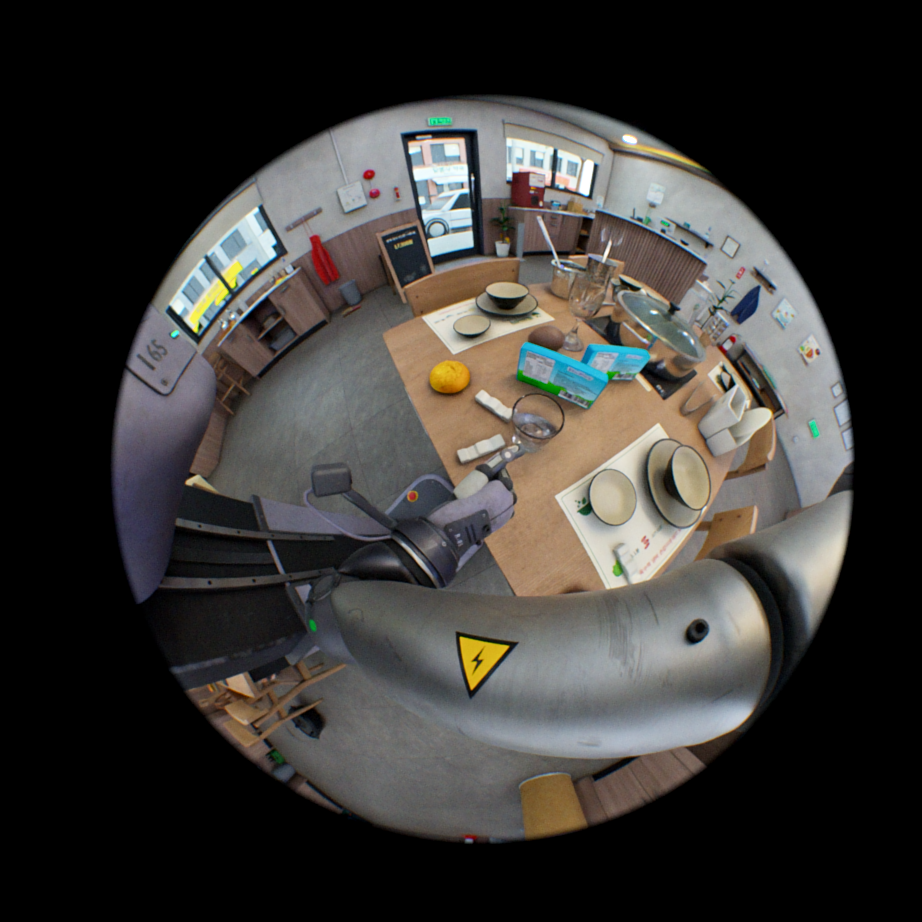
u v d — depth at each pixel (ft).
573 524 0.867
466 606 0.207
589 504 0.891
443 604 0.217
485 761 1.439
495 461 0.611
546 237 1.057
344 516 1.449
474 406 1.092
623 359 0.938
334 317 5.995
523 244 6.210
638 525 0.837
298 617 0.468
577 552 0.826
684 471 0.834
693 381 1.138
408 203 3.409
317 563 0.799
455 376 1.044
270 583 0.450
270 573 0.496
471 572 2.959
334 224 2.811
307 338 5.730
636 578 0.721
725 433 0.762
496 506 0.545
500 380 1.144
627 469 0.932
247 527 0.519
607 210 3.168
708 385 1.130
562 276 1.256
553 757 1.350
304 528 0.904
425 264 4.756
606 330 1.310
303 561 0.718
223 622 0.167
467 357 1.223
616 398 1.078
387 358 4.581
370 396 4.187
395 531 0.446
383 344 4.815
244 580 0.341
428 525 0.450
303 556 0.742
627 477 0.841
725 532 0.751
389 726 1.820
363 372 4.491
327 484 0.330
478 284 1.665
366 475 3.563
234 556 0.364
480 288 1.721
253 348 4.103
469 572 2.960
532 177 2.684
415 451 3.661
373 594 0.253
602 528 0.850
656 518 0.838
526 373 1.050
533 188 3.263
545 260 6.829
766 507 2.520
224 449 4.352
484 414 1.072
